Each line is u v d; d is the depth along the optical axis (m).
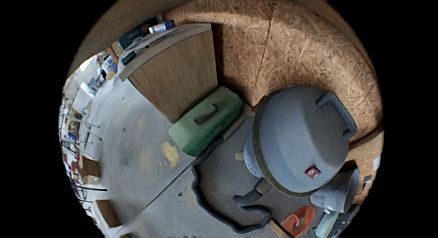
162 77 0.329
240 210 0.459
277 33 0.235
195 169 0.546
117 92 1.015
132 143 0.658
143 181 0.531
